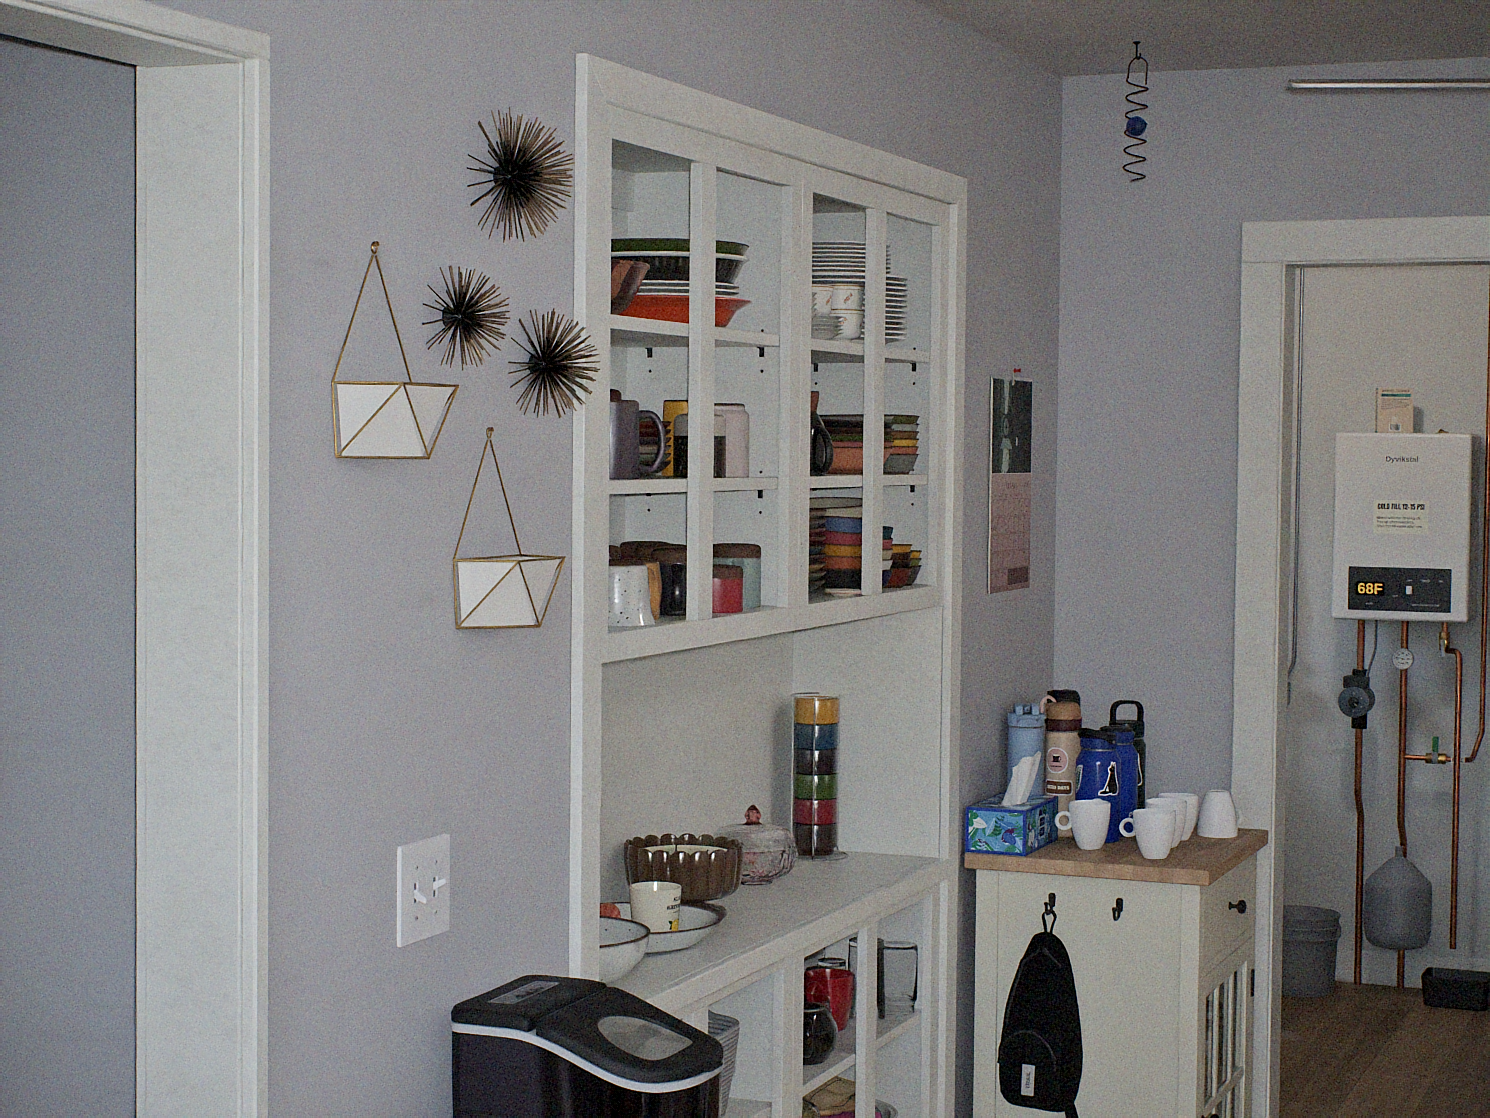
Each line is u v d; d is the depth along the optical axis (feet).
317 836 9.342
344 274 9.413
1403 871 25.613
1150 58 17.389
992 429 16.839
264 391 8.839
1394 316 26.019
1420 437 25.214
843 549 14.874
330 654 9.392
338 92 9.343
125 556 10.113
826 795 15.981
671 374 13.876
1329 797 26.440
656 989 12.129
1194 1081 16.001
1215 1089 16.561
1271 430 17.740
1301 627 26.486
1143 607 18.186
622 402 12.068
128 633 10.121
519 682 10.780
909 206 15.214
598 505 11.303
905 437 15.744
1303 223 17.607
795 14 13.481
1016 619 17.548
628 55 11.606
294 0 9.058
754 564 13.517
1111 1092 16.236
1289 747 26.577
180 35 8.339
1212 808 17.224
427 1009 10.127
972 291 16.439
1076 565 18.359
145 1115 9.076
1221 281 17.893
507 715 10.688
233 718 8.858
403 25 9.758
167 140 8.875
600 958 11.890
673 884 13.248
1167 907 16.056
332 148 9.315
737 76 12.781
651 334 12.248
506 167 10.395
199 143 8.826
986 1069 16.513
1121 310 18.168
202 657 8.897
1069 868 16.198
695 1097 9.927
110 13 7.989
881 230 14.769
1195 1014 15.983
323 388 9.301
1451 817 25.984
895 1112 15.825
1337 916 25.720
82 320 10.150
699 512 12.451
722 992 12.874
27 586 10.296
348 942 9.561
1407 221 17.344
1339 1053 23.262
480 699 10.466
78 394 10.170
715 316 13.050
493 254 10.470
